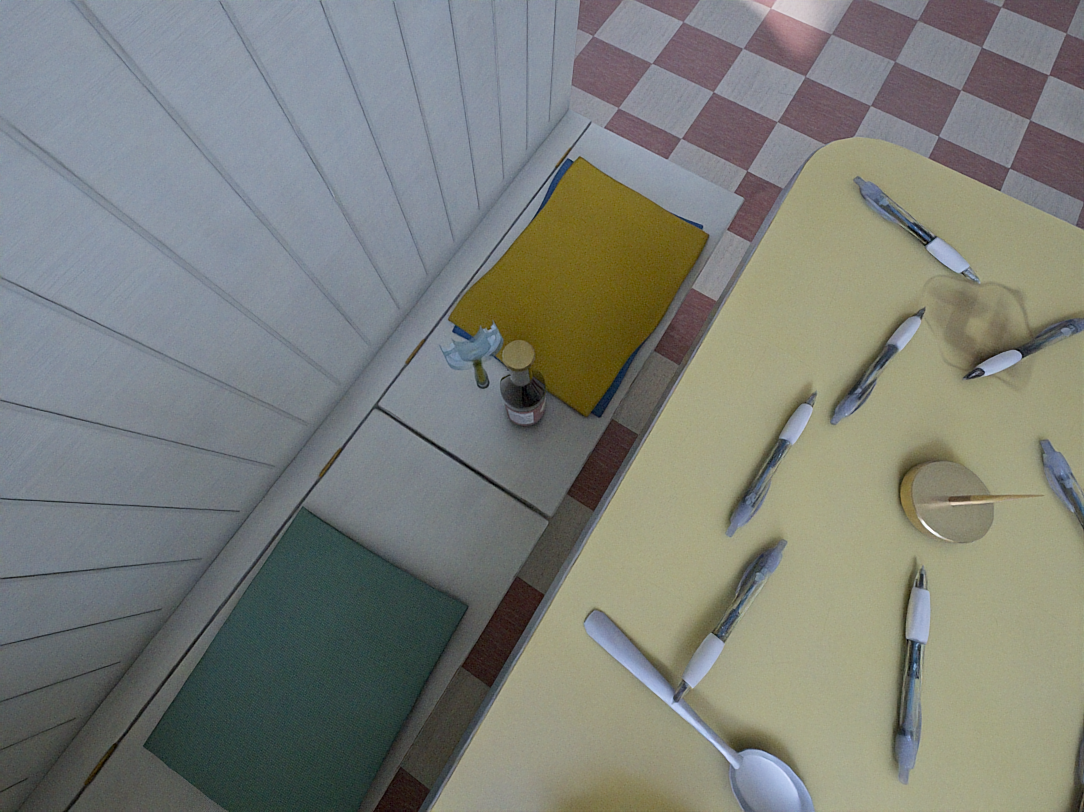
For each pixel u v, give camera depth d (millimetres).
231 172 343
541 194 768
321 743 514
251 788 505
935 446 334
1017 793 275
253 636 545
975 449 333
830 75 1426
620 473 340
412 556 608
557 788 275
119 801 532
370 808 531
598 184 766
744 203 1292
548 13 597
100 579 449
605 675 292
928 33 1477
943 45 1463
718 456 331
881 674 293
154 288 340
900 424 338
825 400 343
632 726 284
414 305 711
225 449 507
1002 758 280
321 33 346
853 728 284
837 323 361
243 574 601
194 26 275
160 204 312
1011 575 310
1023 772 278
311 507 625
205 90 298
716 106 1389
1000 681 292
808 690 290
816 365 351
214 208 347
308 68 352
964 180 399
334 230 471
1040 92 1411
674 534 316
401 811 897
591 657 295
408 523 620
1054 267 376
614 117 1375
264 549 612
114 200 287
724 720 285
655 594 305
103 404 354
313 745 513
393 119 459
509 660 314
